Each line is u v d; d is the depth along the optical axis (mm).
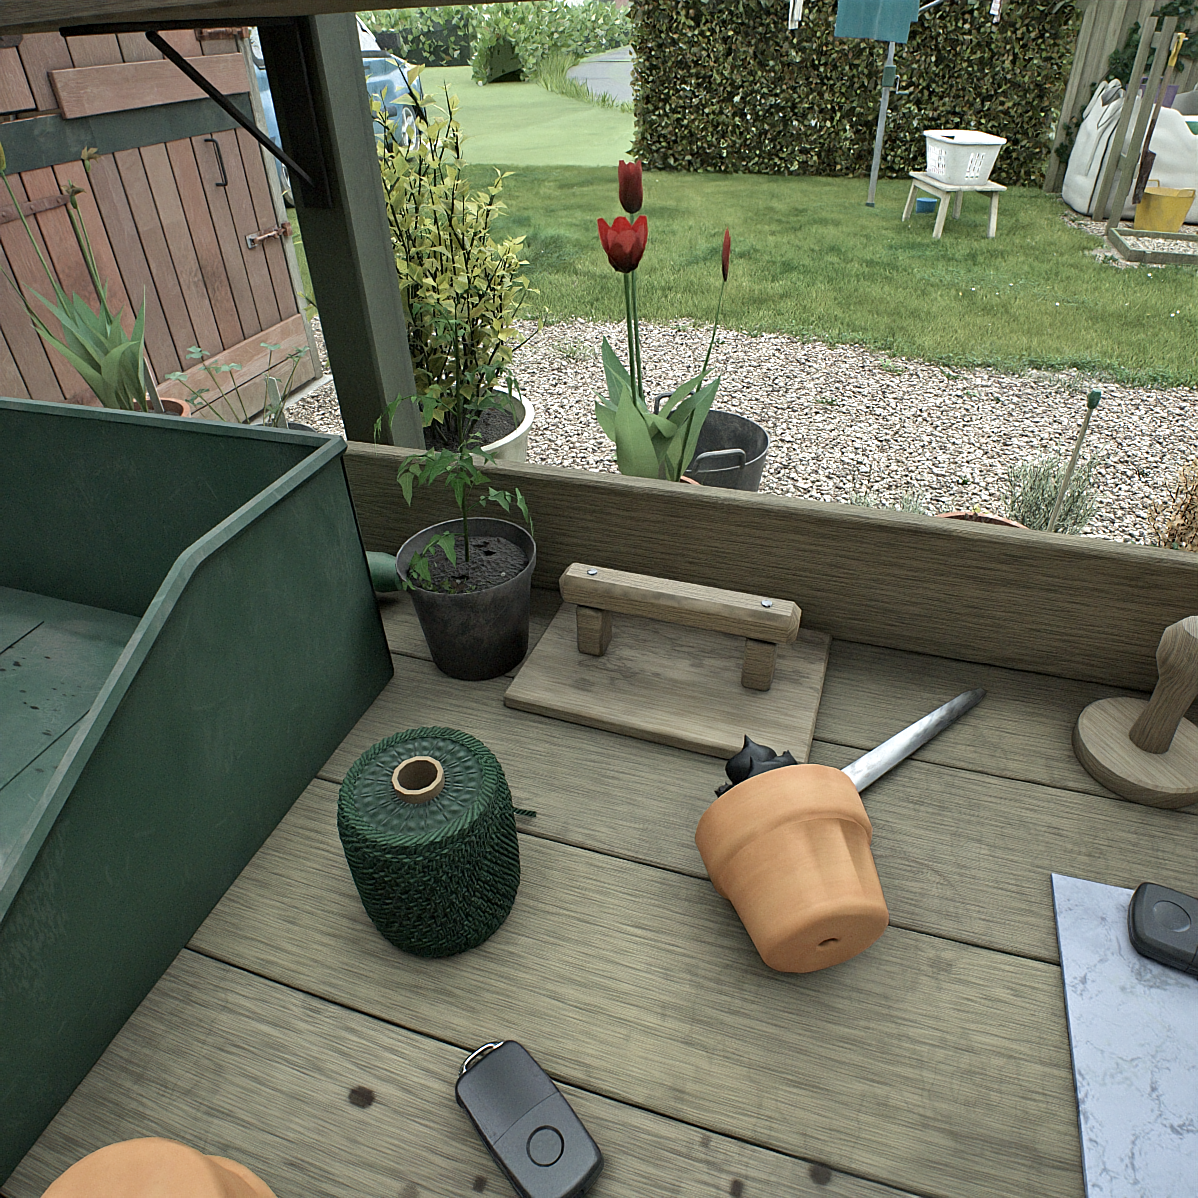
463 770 357
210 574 358
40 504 547
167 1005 355
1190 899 364
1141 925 356
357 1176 299
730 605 471
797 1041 337
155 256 2499
